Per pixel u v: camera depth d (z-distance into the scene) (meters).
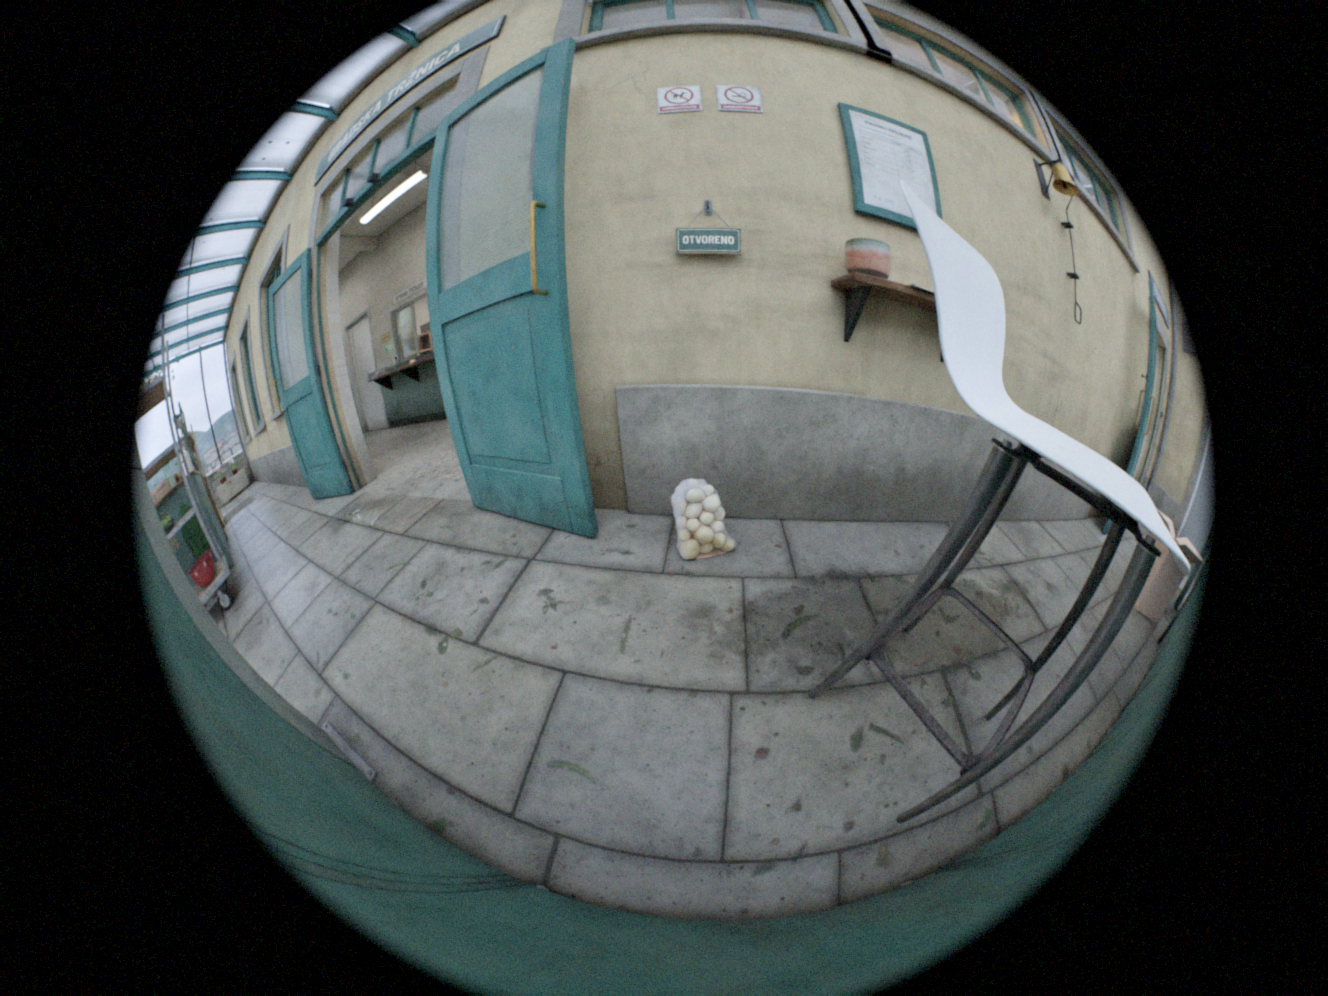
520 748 0.482
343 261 2.088
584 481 1.061
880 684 0.577
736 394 1.035
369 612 0.741
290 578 0.755
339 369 1.329
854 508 1.188
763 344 0.962
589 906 0.142
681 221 0.777
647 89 0.456
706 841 0.323
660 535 1.200
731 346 0.982
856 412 0.995
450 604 0.847
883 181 0.532
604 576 1.004
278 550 0.915
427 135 0.452
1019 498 0.998
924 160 0.409
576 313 0.977
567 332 0.826
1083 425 0.681
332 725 0.328
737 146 0.591
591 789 0.421
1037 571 0.723
